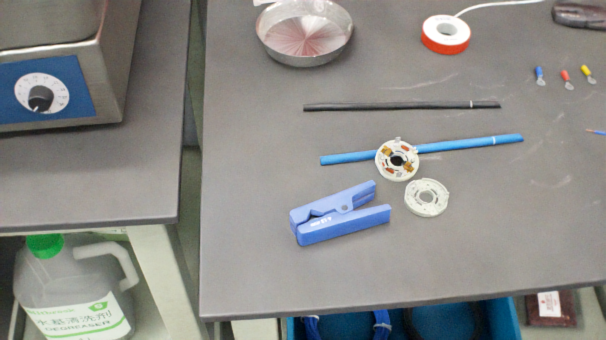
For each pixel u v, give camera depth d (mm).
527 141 612
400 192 575
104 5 561
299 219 531
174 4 758
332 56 667
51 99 569
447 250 536
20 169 598
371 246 540
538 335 1061
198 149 1339
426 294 510
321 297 510
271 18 709
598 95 654
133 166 598
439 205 560
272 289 515
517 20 734
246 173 591
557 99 650
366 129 624
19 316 1121
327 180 585
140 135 623
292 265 529
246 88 662
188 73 1140
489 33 718
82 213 564
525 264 525
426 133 620
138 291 1129
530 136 617
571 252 531
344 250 538
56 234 883
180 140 618
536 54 695
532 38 713
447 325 1068
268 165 597
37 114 595
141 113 642
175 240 664
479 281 516
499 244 538
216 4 756
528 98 650
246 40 711
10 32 517
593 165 592
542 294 1091
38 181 588
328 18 718
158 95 658
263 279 521
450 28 710
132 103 651
